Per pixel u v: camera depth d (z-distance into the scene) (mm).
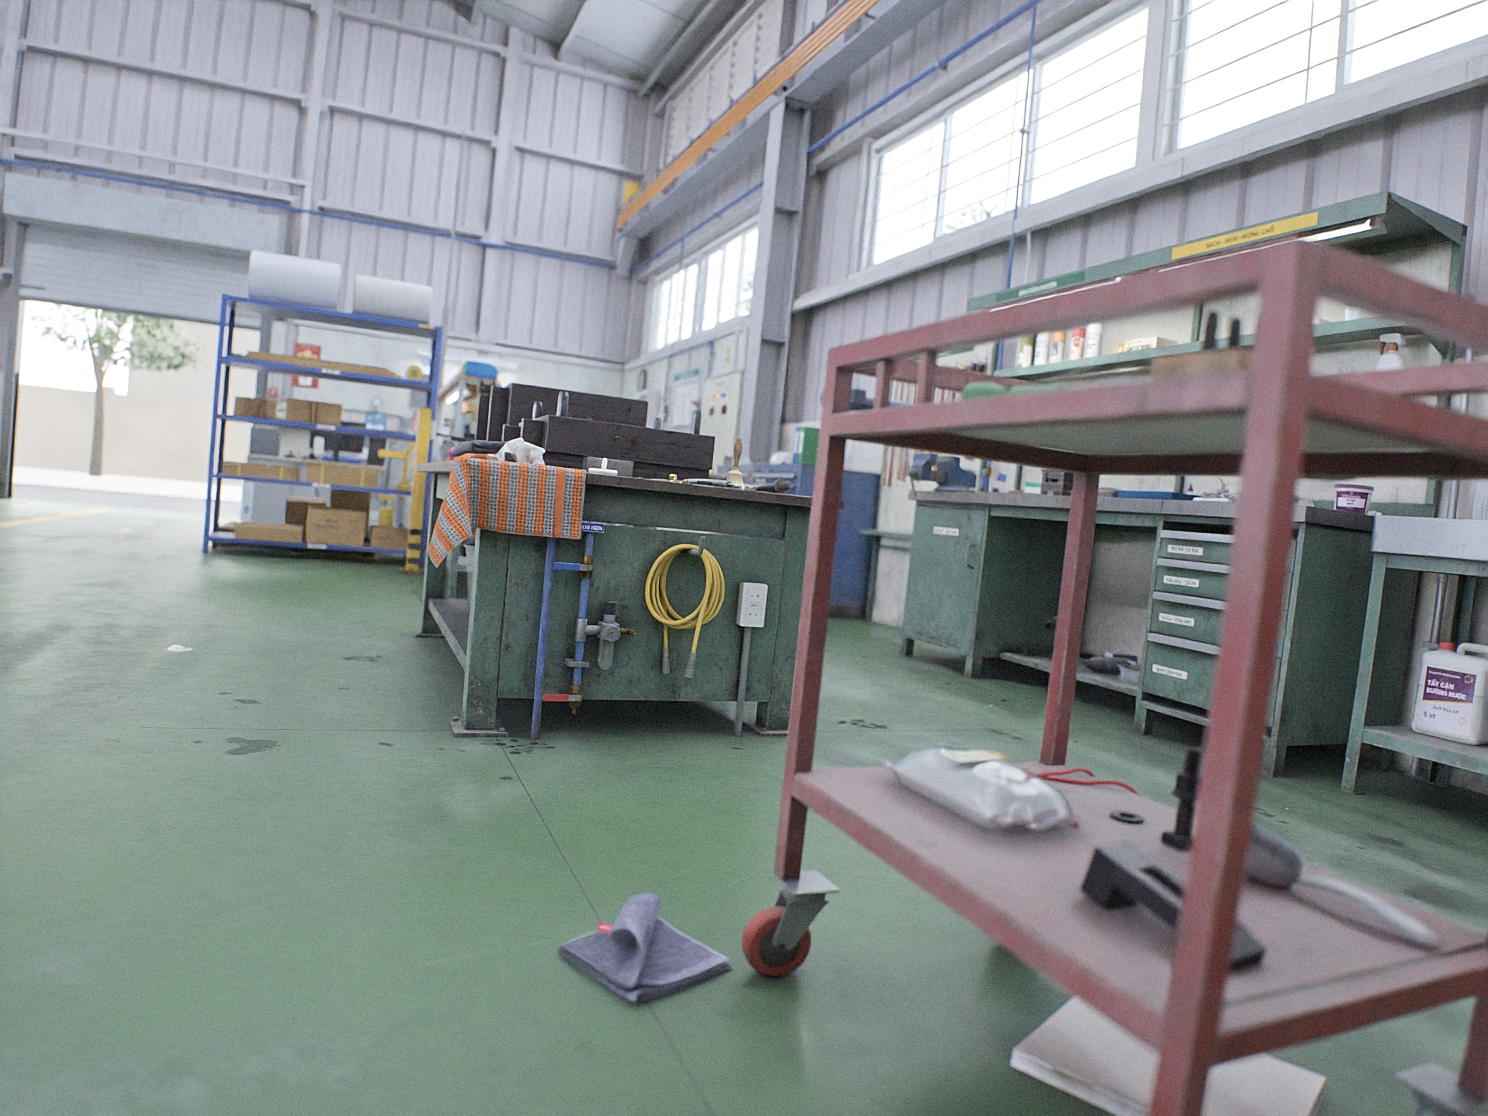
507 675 2473
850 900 1619
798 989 1290
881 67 7062
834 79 7116
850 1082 1079
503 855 1662
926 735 2988
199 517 10092
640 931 1269
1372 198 2827
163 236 9904
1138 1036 726
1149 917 903
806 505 2700
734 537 2692
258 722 2337
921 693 3744
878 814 1158
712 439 2867
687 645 2666
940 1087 1084
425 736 2384
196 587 4638
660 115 12330
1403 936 897
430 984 1200
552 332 12257
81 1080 916
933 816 1171
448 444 11693
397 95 11235
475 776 2100
